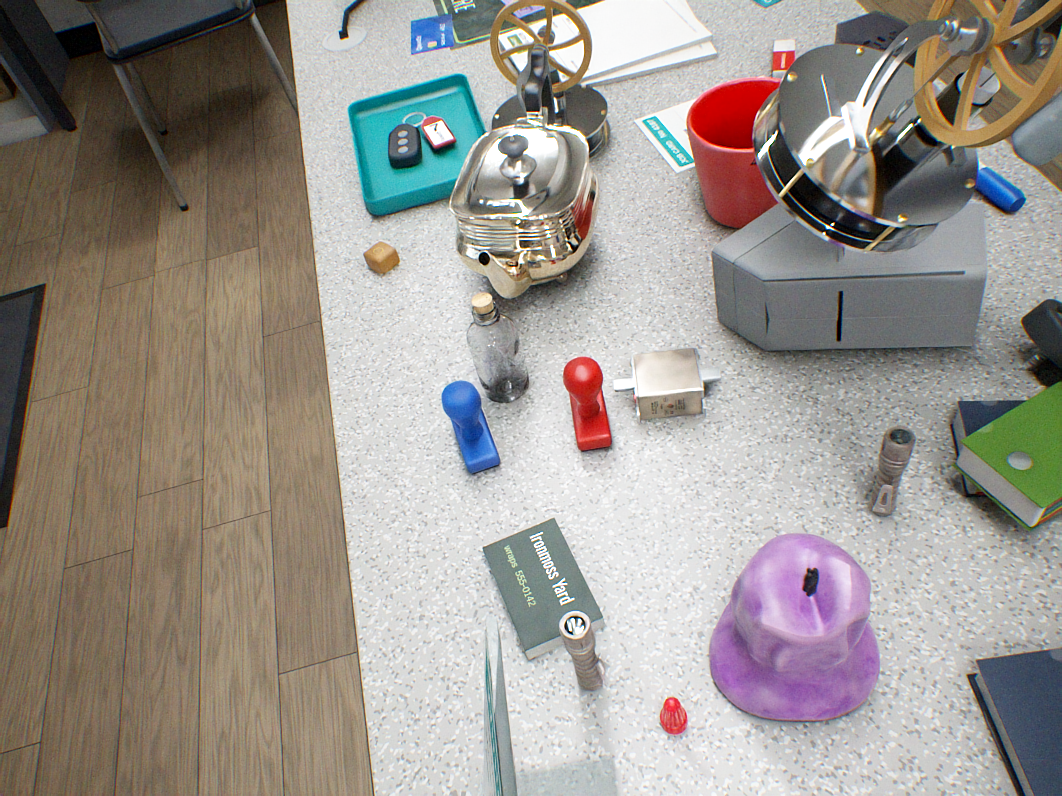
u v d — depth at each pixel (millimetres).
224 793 1489
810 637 445
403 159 924
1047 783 454
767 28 991
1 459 2077
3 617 1796
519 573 595
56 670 1696
